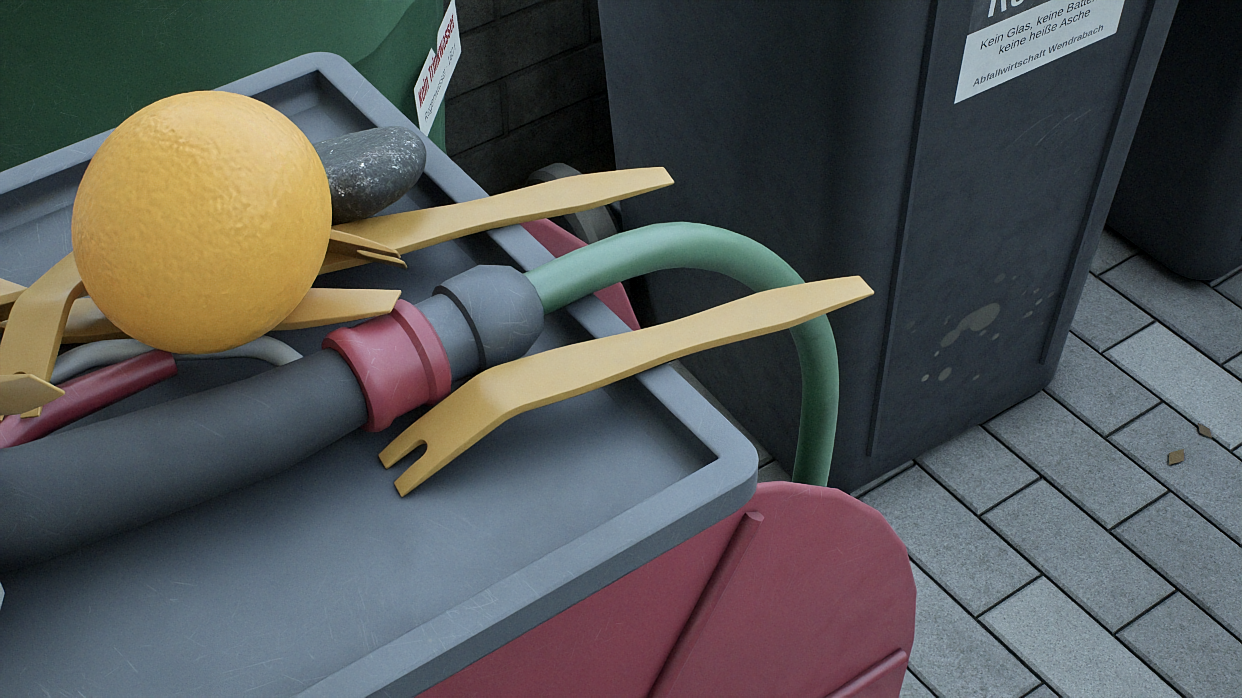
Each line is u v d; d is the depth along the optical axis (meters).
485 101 2.126
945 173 1.650
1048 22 1.588
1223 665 1.799
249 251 0.512
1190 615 1.845
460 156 2.154
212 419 0.523
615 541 0.516
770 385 1.909
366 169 0.599
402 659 0.487
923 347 1.836
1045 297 1.919
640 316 2.143
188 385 0.583
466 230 0.613
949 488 1.980
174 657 0.504
